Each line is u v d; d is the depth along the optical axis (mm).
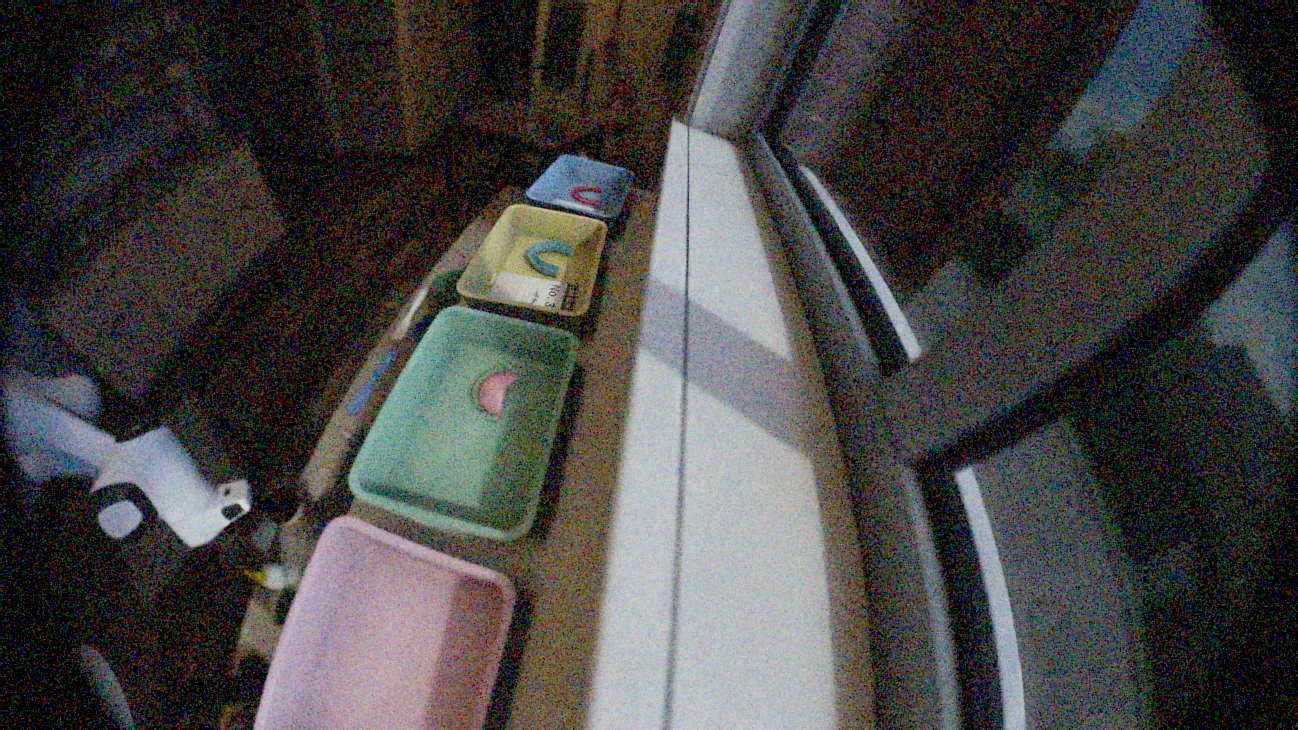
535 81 2282
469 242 1033
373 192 2422
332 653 145
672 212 341
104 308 558
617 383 362
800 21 401
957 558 125
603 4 1818
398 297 1865
